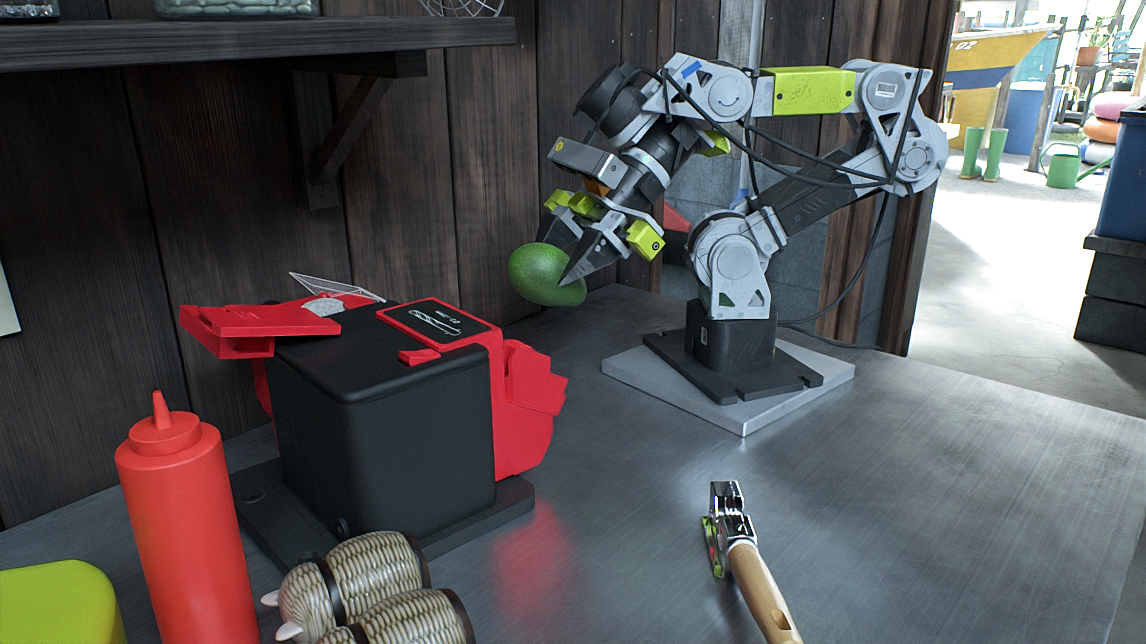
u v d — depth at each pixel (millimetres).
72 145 616
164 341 709
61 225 624
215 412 764
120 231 658
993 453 746
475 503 633
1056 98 6516
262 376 680
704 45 2362
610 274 1205
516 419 663
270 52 510
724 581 582
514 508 649
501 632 536
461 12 871
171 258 696
